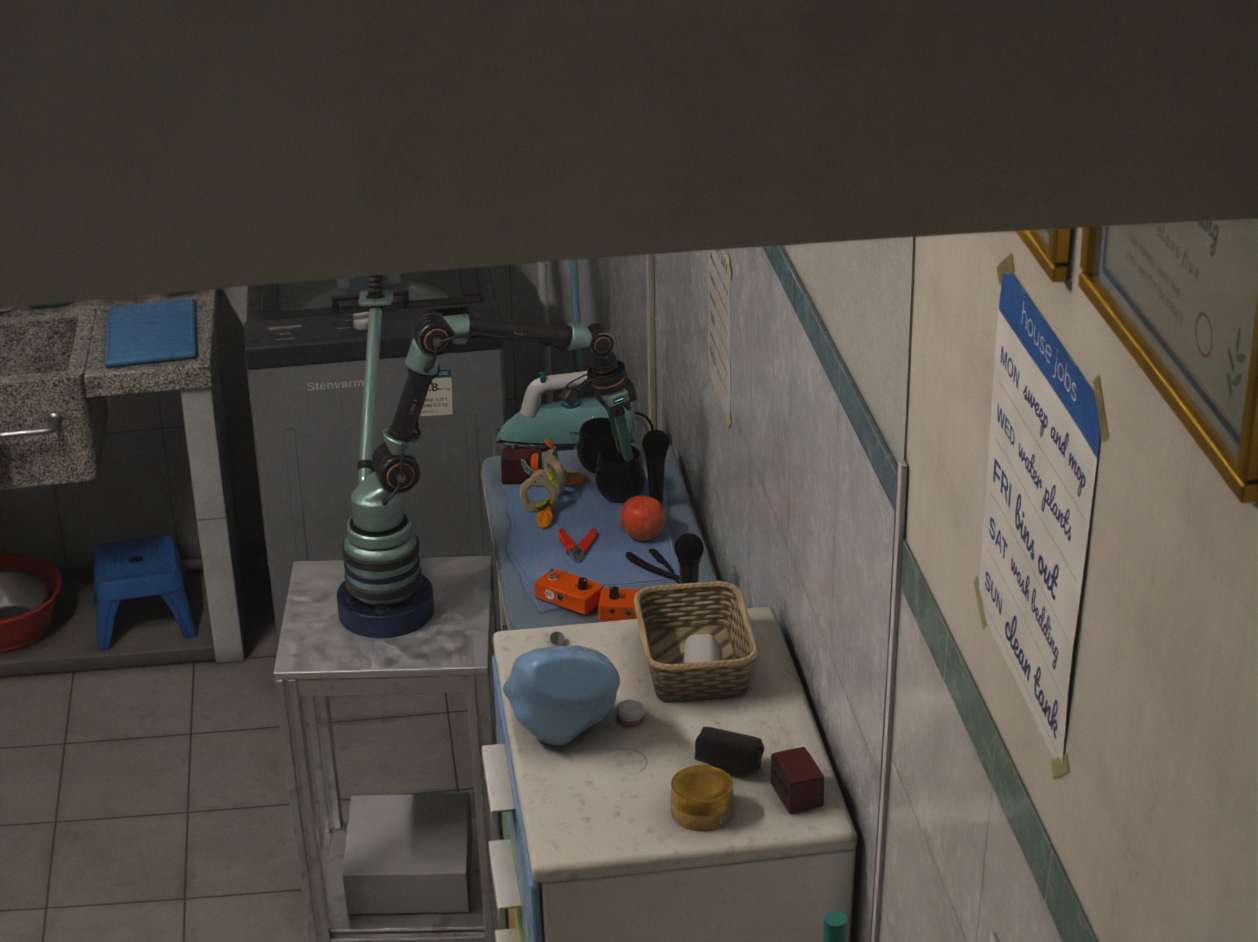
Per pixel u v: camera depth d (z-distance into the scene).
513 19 1.081
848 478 2.857
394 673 3.829
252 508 5.581
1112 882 1.920
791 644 3.360
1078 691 1.987
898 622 2.673
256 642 5.301
